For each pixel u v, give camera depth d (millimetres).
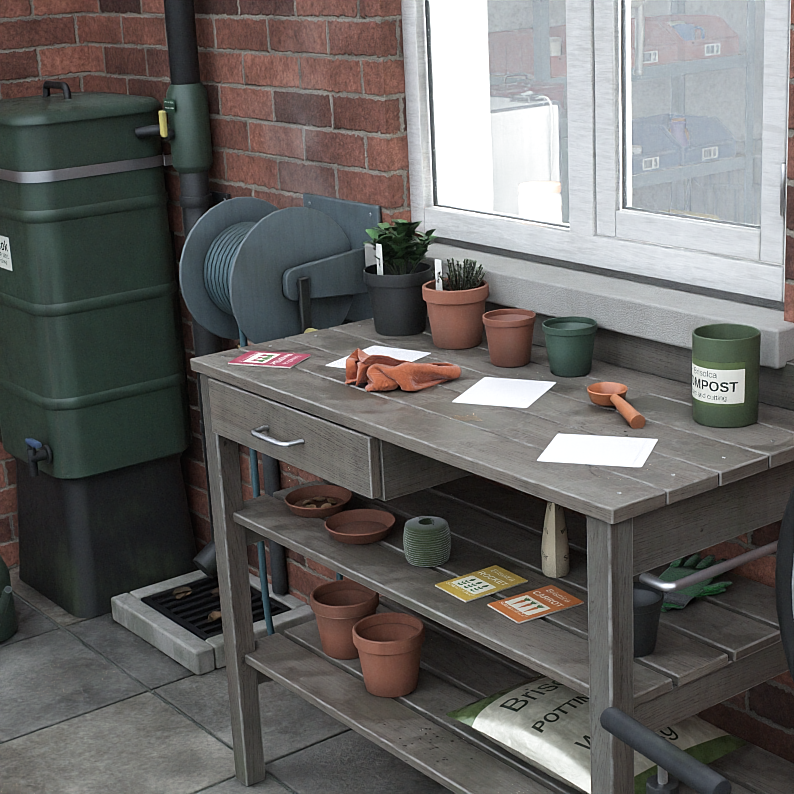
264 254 3054
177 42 3511
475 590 2503
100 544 3862
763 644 2298
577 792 2460
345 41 3146
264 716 3337
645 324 2563
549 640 2324
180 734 3280
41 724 3353
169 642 3615
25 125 3526
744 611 2390
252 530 2956
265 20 3362
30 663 3643
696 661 2235
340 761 3140
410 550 2609
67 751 3234
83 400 3732
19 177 3574
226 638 2996
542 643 2315
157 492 3938
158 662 3614
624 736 1922
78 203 3627
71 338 3687
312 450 2577
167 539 3974
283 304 3105
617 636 2094
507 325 2654
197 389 3969
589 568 2091
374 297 2927
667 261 2632
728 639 2298
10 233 3685
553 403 2476
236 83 3510
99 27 3978
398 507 2894
